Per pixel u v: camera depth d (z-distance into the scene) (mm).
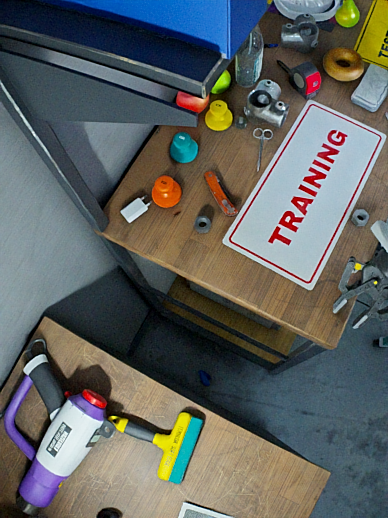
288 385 1583
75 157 707
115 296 1203
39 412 763
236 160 862
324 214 809
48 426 753
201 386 1606
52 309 878
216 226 817
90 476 719
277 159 856
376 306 672
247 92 920
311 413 1542
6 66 400
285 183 837
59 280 852
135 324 1523
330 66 897
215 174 855
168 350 1661
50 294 842
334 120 880
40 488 655
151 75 332
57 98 415
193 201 838
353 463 1467
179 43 330
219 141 880
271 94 851
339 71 889
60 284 864
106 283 1097
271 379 1596
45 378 738
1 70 409
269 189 835
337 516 1408
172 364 1642
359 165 840
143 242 817
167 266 806
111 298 1180
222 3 269
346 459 1475
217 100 855
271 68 940
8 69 404
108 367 783
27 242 688
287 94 911
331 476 1459
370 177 830
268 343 1533
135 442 735
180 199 842
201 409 747
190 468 714
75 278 917
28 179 616
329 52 908
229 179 849
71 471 687
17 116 480
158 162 874
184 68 320
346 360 1596
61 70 358
